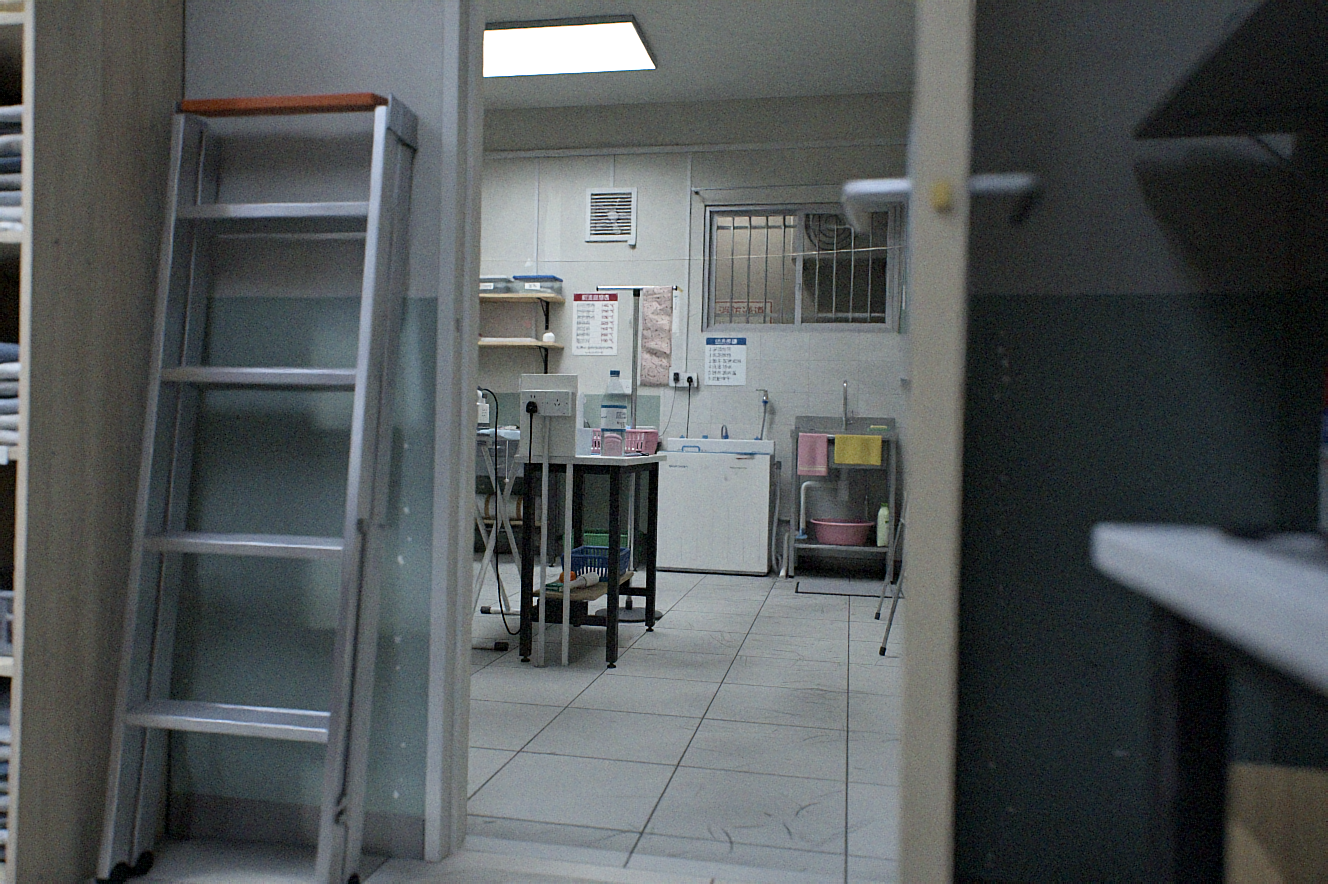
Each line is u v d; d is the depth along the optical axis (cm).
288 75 185.5
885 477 582.8
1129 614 156.7
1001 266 160.4
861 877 177.6
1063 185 158.6
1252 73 124.2
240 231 183.5
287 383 175.6
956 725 161.5
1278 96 132.1
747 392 598.9
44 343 158.0
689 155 604.8
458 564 183.5
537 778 223.6
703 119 604.5
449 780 182.9
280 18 185.8
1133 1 156.6
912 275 77.5
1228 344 153.9
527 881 172.7
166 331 174.5
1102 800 157.5
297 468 185.3
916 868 77.3
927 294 77.1
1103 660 157.4
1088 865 157.9
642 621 412.4
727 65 546.8
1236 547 52.9
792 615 435.0
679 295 607.4
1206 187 154.5
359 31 182.7
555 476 569.1
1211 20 154.4
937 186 76.6
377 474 169.8
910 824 77.4
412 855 180.4
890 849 190.0
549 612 333.5
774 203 597.0
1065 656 158.6
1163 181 155.7
